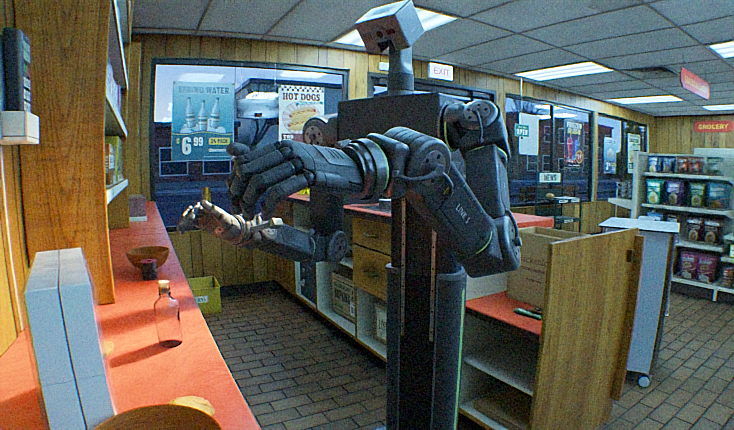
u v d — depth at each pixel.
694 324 2.761
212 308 3.246
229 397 0.464
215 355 0.576
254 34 3.462
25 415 0.371
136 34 3.059
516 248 0.705
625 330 1.654
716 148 6.616
